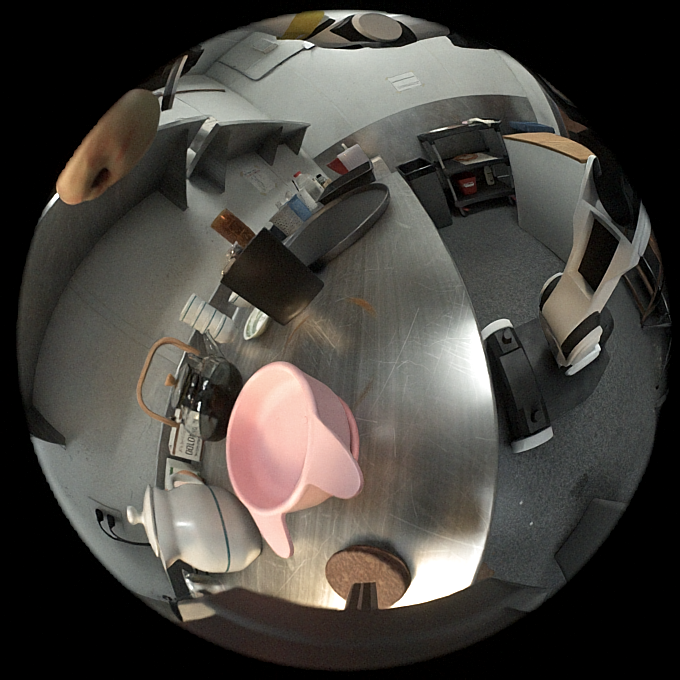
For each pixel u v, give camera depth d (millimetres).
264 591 70
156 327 347
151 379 313
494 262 989
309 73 428
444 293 150
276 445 147
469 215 1302
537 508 283
